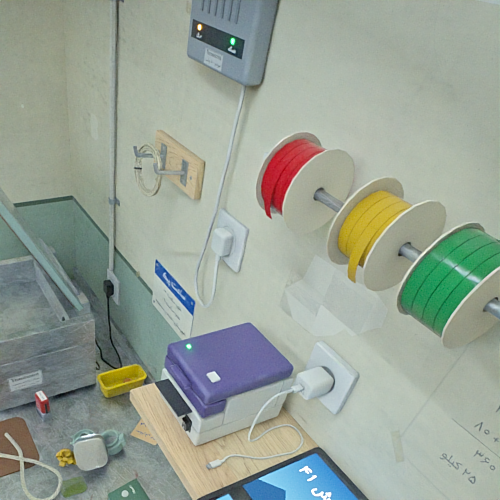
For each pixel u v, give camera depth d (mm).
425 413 598
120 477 1201
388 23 497
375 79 527
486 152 452
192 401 734
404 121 512
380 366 640
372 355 646
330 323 698
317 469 756
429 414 594
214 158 828
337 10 543
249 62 644
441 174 495
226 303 930
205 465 757
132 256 1270
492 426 526
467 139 463
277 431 817
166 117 925
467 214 483
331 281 672
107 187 1283
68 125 1403
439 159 492
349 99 563
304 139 557
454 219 496
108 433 1253
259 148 722
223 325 964
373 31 513
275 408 806
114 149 1153
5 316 1325
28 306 1364
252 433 809
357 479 745
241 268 853
